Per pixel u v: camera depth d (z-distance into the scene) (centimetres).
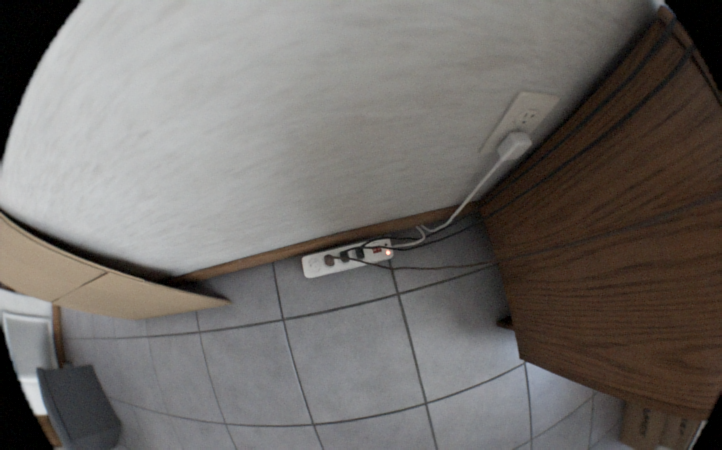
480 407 44.0
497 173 34.9
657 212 9.7
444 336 49.0
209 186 18.7
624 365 13.4
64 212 8.7
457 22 8.8
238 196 22.6
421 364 47.6
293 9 6.7
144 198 15.4
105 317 48.4
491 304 50.5
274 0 5.9
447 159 26.9
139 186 13.6
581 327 22.0
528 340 35.9
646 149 9.3
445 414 44.1
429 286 52.2
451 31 9.5
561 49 9.6
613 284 16.5
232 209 24.8
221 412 43.7
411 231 55.1
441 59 11.8
